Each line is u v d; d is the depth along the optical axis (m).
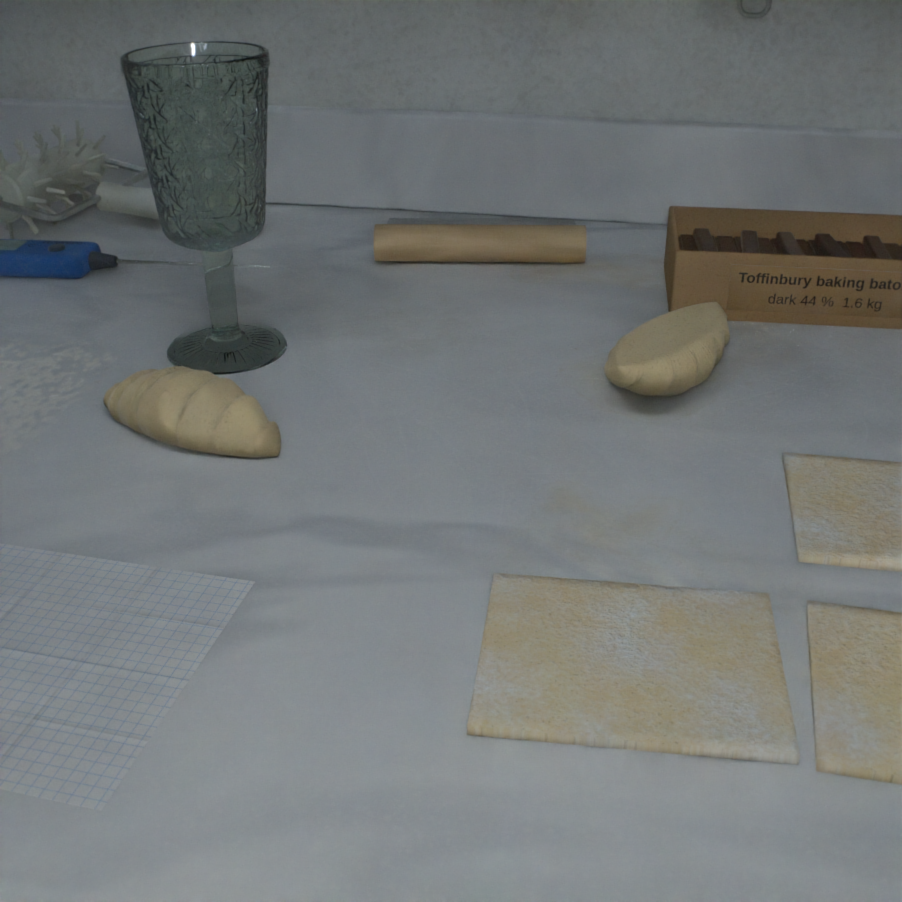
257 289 0.741
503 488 0.507
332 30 0.863
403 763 0.354
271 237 0.842
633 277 0.756
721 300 0.679
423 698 0.382
